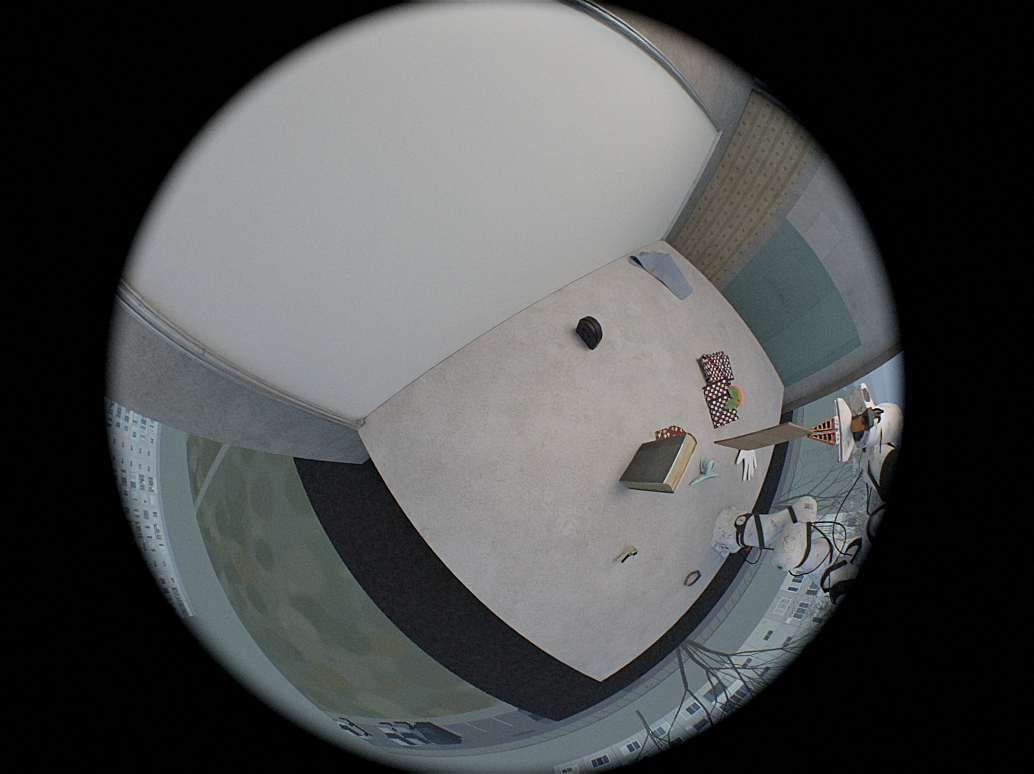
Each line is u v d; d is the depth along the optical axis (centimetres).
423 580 98.3
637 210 58.4
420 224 27.2
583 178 35.0
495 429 59.1
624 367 66.6
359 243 23.1
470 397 62.0
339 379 40.6
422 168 19.2
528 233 43.4
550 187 33.9
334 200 15.6
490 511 51.7
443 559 46.4
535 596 42.9
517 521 50.9
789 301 91.2
